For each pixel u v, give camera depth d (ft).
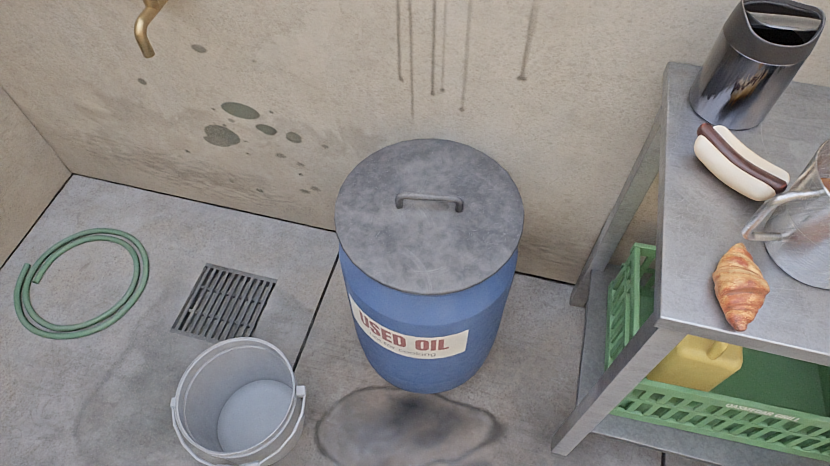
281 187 5.541
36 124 5.759
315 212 5.763
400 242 3.537
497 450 4.769
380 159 3.907
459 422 4.897
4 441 4.836
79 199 6.236
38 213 6.080
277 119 4.695
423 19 3.520
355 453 4.763
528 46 3.484
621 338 4.088
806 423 3.544
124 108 5.130
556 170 4.331
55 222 6.071
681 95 3.114
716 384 3.937
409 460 4.730
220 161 5.441
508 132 4.131
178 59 4.404
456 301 3.564
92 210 6.154
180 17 4.035
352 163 4.925
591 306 4.695
